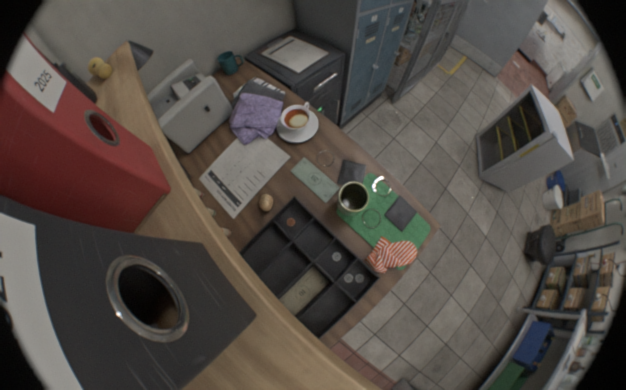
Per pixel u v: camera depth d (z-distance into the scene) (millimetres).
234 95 698
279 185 616
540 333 527
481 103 1583
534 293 958
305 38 851
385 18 709
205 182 633
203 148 673
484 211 1265
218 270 102
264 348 92
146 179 97
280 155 644
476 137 1438
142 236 62
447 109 1554
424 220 557
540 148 663
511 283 1053
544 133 582
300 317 465
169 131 520
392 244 540
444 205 1306
